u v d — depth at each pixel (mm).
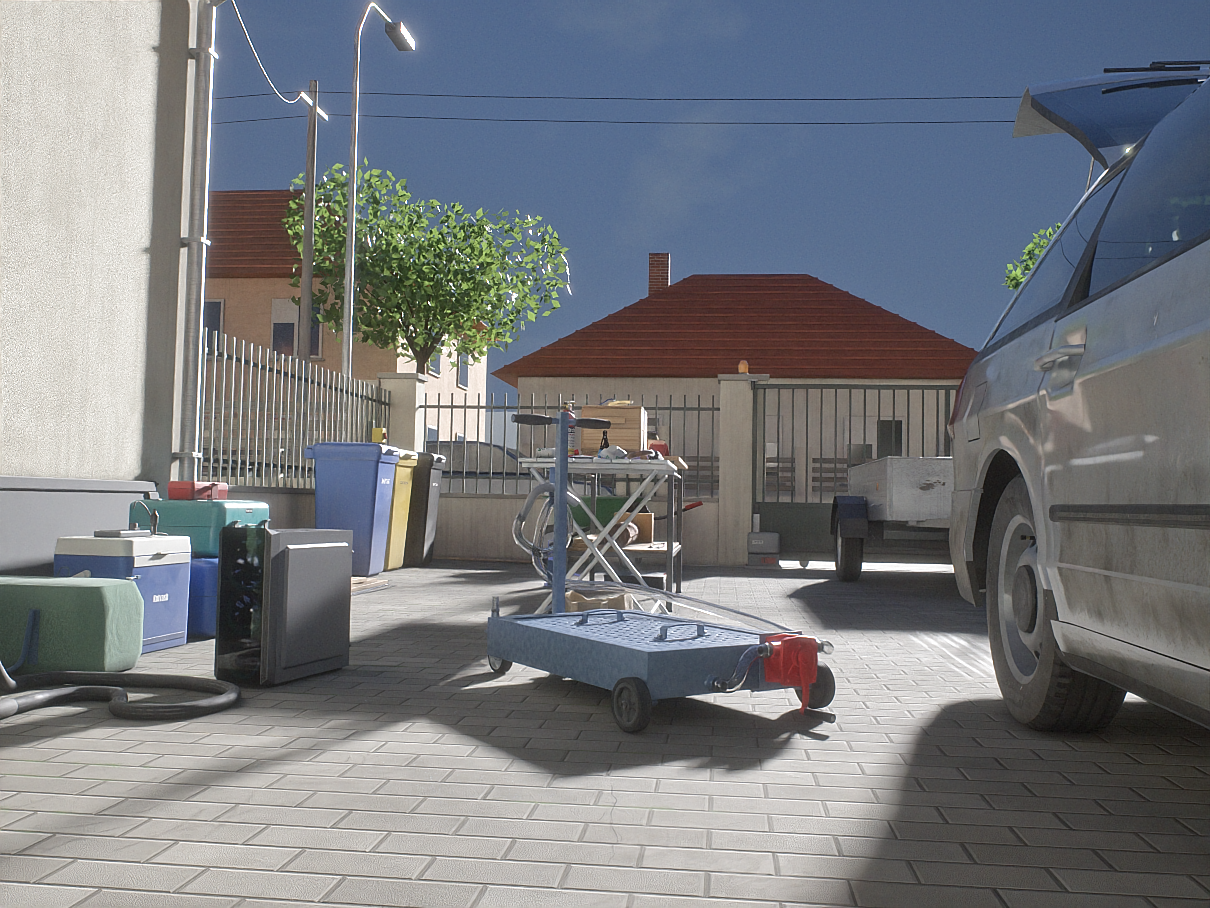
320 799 1835
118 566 3364
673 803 1852
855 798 1904
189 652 3518
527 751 2217
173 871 1468
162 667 3201
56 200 3967
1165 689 1745
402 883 1441
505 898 1394
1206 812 1850
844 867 1538
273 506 6869
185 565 3679
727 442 9201
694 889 1439
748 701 2830
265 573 2877
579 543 5263
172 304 4815
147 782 1920
